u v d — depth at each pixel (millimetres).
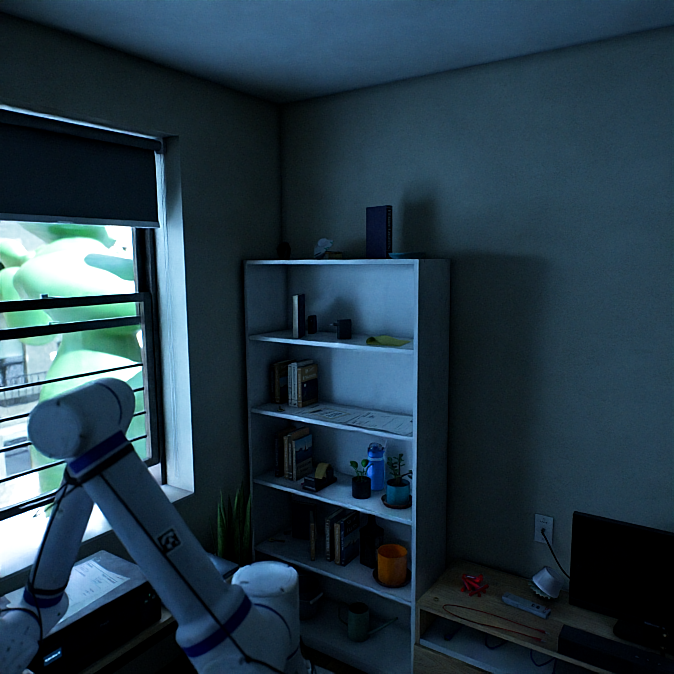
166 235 2438
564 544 2292
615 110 2021
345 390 2765
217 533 2663
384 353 2622
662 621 1934
